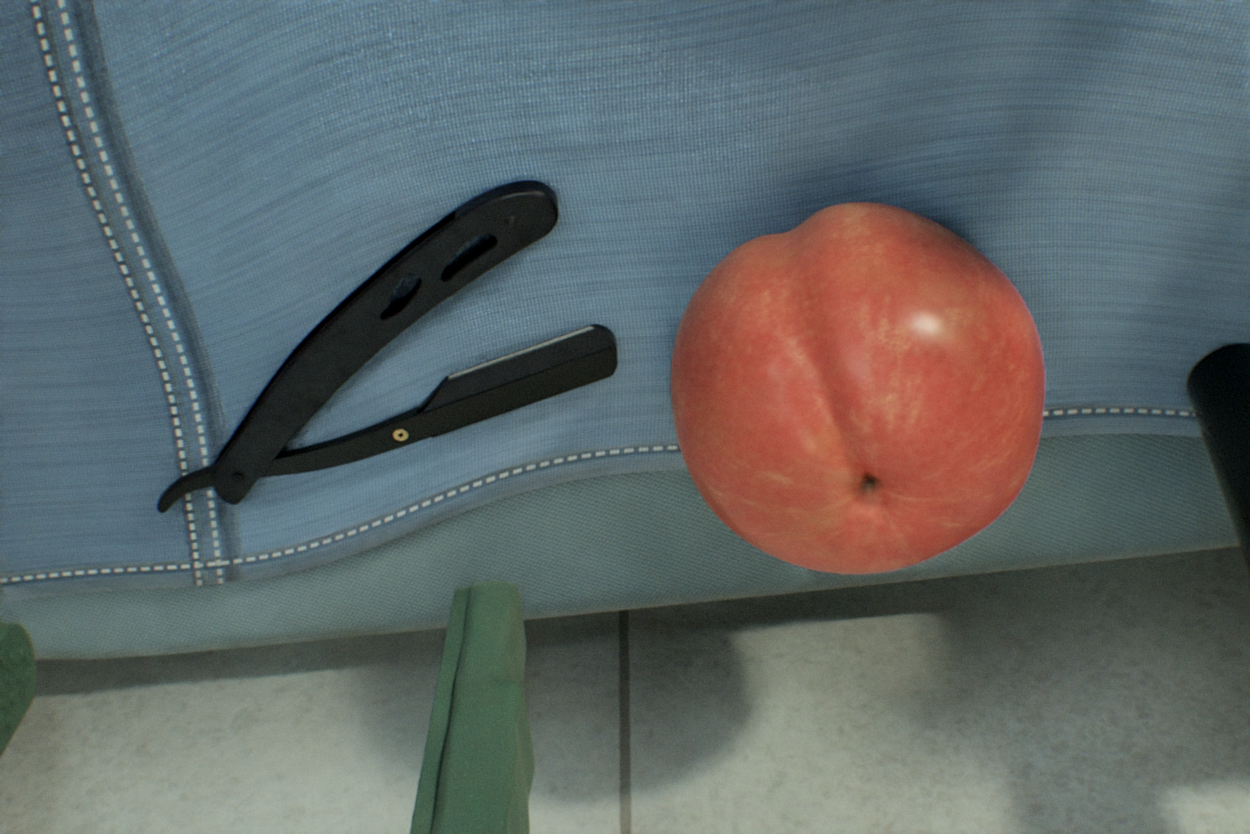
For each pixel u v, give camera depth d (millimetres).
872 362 322
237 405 413
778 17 348
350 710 478
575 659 483
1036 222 382
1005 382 329
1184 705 441
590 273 389
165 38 348
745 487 339
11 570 447
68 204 374
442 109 361
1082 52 354
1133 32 351
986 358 326
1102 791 423
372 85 357
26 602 460
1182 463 434
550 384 404
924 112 363
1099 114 364
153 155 367
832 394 326
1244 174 375
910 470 331
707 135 366
